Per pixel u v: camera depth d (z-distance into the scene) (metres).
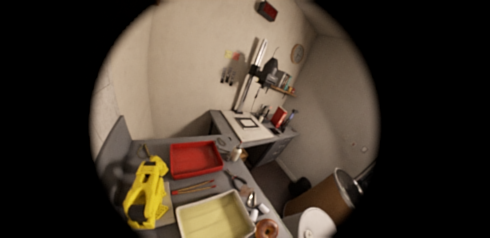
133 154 0.350
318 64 1.177
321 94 1.211
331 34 0.852
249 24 0.738
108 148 0.201
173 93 0.861
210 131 1.284
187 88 0.900
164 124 1.002
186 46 0.668
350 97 0.872
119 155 0.264
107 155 0.191
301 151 1.514
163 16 0.440
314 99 1.310
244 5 0.599
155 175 0.196
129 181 0.260
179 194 0.315
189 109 1.047
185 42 0.644
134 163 0.323
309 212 0.517
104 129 0.199
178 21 0.515
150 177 0.185
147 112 0.738
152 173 0.191
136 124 0.501
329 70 1.057
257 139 0.952
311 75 1.302
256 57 0.923
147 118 0.741
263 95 1.430
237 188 0.405
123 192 0.219
